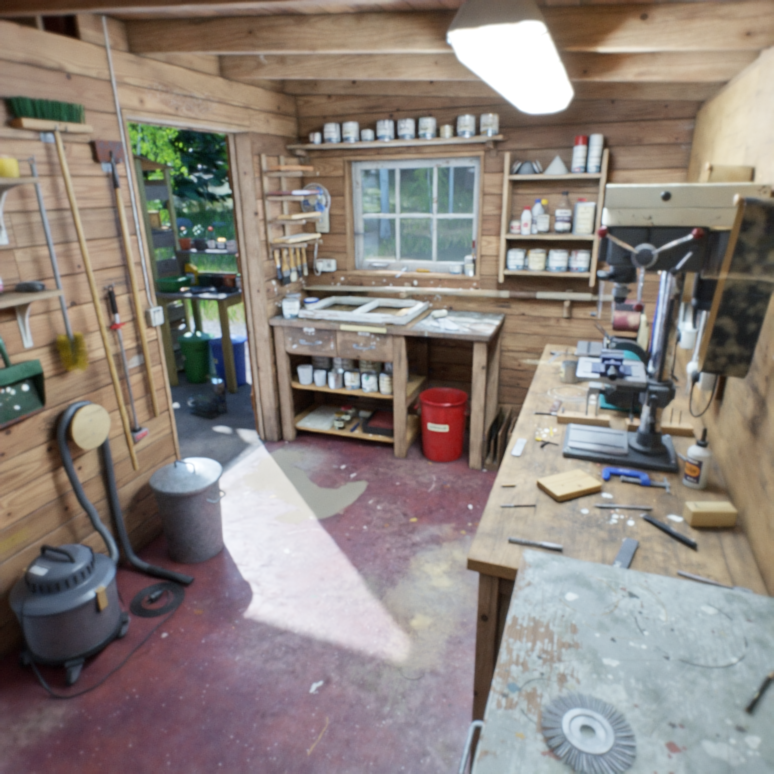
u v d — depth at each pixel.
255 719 1.899
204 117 2.908
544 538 1.363
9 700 1.987
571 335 3.588
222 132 3.205
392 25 2.051
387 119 3.550
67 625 1.994
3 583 2.132
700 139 2.748
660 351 1.634
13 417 2.037
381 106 3.537
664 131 3.059
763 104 1.642
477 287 3.700
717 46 1.747
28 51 2.011
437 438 3.561
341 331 3.535
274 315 3.748
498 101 3.296
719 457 1.697
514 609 1.014
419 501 3.180
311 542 2.834
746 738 0.773
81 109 2.166
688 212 1.447
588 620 0.985
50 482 2.278
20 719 1.915
